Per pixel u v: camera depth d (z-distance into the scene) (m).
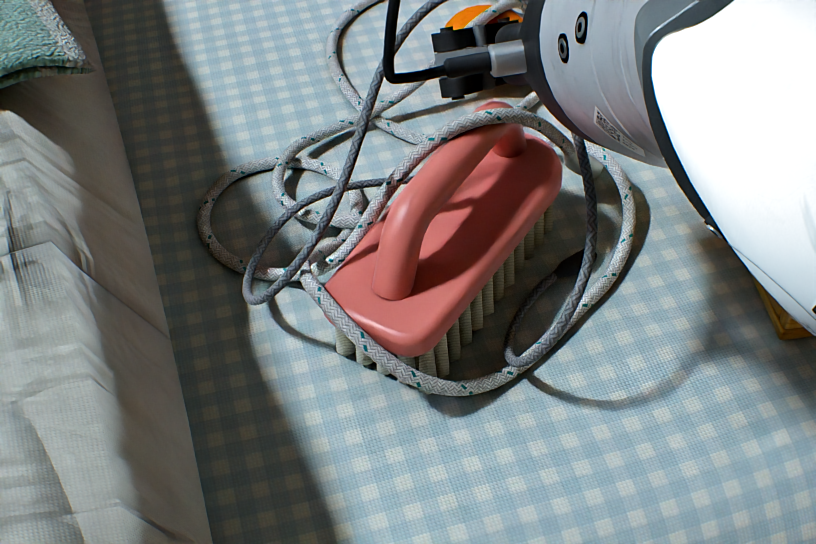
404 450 0.467
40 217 0.384
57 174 0.428
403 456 0.465
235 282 0.543
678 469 0.458
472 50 0.353
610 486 0.453
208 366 0.504
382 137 0.623
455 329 0.481
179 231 0.571
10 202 0.391
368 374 0.499
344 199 0.581
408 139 0.614
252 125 0.635
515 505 0.445
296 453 0.469
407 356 0.455
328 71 0.674
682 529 0.446
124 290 0.421
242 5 0.739
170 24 0.725
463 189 0.509
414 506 0.446
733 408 0.474
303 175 0.600
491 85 0.368
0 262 0.369
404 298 0.460
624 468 0.458
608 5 0.230
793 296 0.127
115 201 0.465
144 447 0.354
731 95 0.125
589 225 0.432
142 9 0.742
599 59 0.240
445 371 0.489
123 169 0.487
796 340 0.503
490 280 0.500
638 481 0.455
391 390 0.491
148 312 0.433
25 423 0.318
